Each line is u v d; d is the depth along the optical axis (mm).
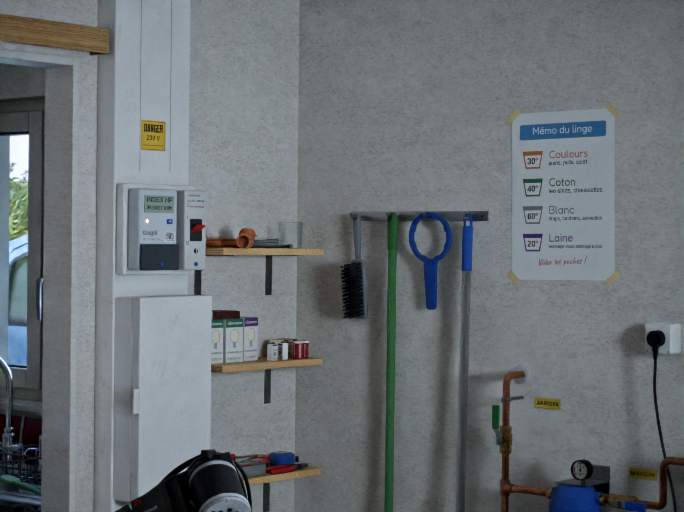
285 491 4655
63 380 4045
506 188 4230
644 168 3980
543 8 4160
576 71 4099
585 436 4084
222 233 4440
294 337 4675
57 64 3997
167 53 4180
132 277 4098
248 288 4523
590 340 4075
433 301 4342
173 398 4090
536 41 4173
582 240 4088
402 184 4441
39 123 5426
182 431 4116
